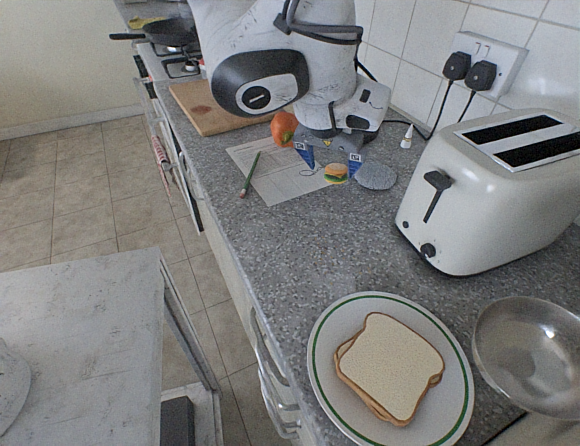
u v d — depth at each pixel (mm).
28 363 433
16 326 471
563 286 484
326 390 364
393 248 537
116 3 1900
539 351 254
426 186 461
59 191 2042
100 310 490
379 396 344
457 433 334
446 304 461
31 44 2196
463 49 646
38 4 2082
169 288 621
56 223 1835
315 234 559
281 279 491
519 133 493
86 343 453
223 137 794
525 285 485
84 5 2184
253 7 313
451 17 682
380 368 364
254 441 1089
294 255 525
